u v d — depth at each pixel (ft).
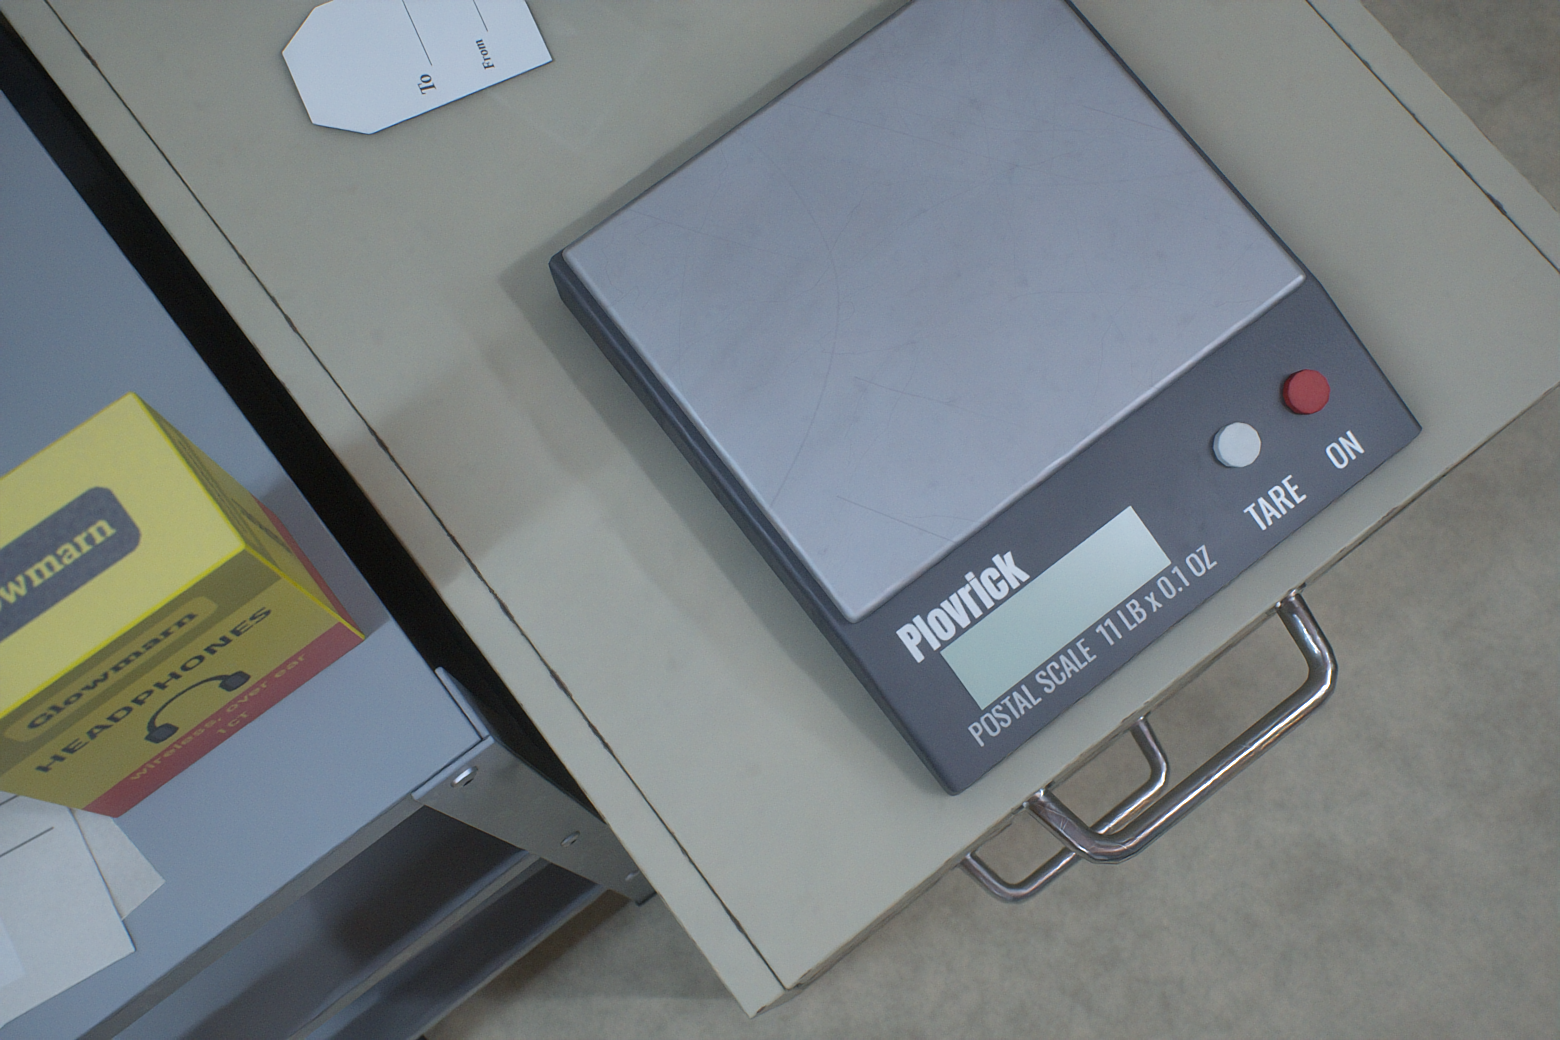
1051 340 1.931
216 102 2.131
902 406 1.915
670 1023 4.232
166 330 2.032
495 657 1.977
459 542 2.008
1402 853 4.315
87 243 2.056
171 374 2.020
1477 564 4.476
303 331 2.065
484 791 2.103
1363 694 4.403
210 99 2.132
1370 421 1.975
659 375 1.927
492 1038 4.226
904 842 1.929
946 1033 4.223
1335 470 1.967
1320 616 4.447
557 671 1.973
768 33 2.149
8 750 1.576
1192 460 1.942
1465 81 4.773
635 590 1.994
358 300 2.074
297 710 1.932
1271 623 4.444
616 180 2.107
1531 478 4.525
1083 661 1.919
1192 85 2.130
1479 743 4.374
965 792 1.941
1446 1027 4.224
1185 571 1.939
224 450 1.999
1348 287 2.071
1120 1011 4.233
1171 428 1.939
